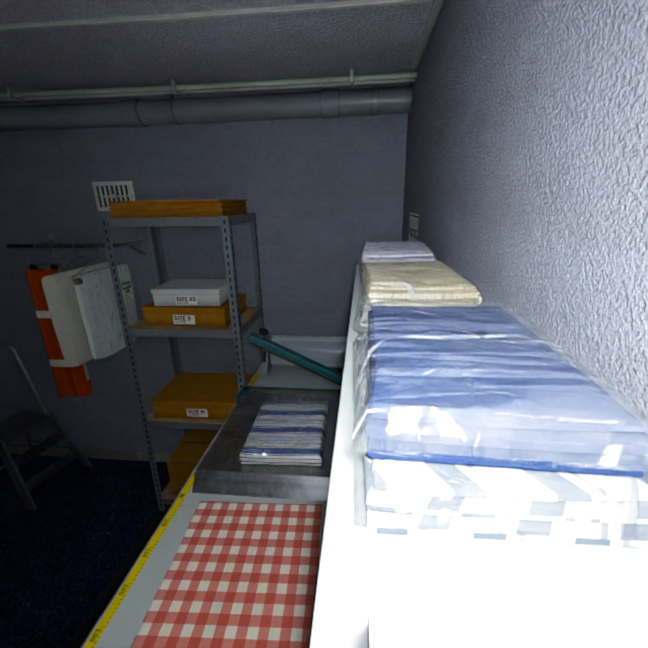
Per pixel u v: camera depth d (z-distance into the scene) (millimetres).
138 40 1249
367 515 237
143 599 903
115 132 2000
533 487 223
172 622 851
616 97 309
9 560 1976
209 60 1428
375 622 105
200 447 2290
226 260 1704
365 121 1856
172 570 969
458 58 841
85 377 2196
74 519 2217
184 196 2070
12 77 1600
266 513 1137
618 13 310
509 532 225
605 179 320
